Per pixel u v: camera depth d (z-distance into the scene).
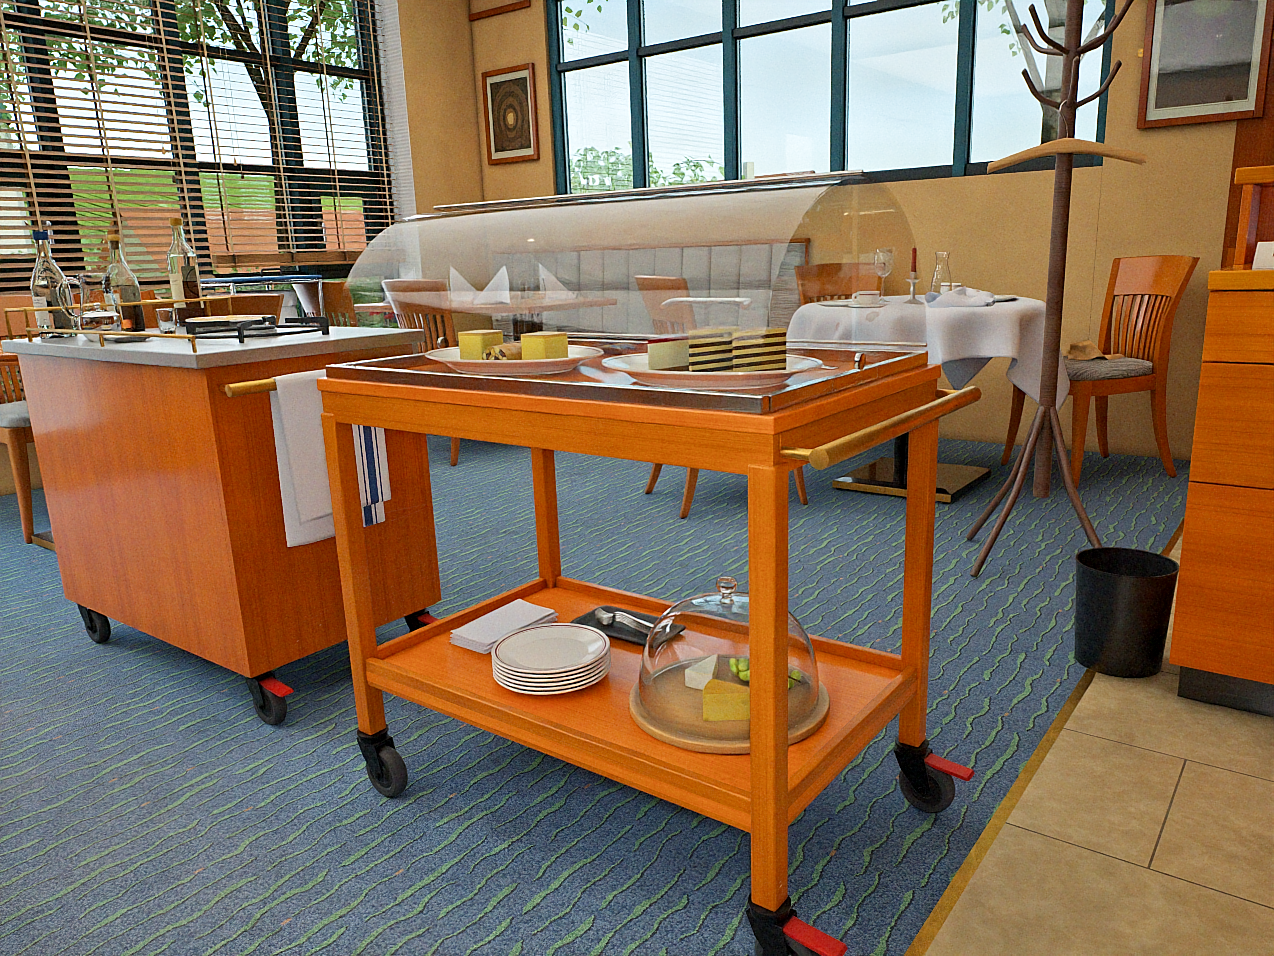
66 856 1.634
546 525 2.083
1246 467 1.849
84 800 1.806
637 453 1.224
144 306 2.704
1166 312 3.785
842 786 1.765
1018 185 4.396
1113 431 4.378
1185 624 1.977
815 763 1.320
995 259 4.529
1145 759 1.820
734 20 5.141
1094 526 3.301
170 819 1.734
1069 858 1.537
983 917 1.410
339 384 1.575
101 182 4.652
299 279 4.922
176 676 2.342
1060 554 3.021
